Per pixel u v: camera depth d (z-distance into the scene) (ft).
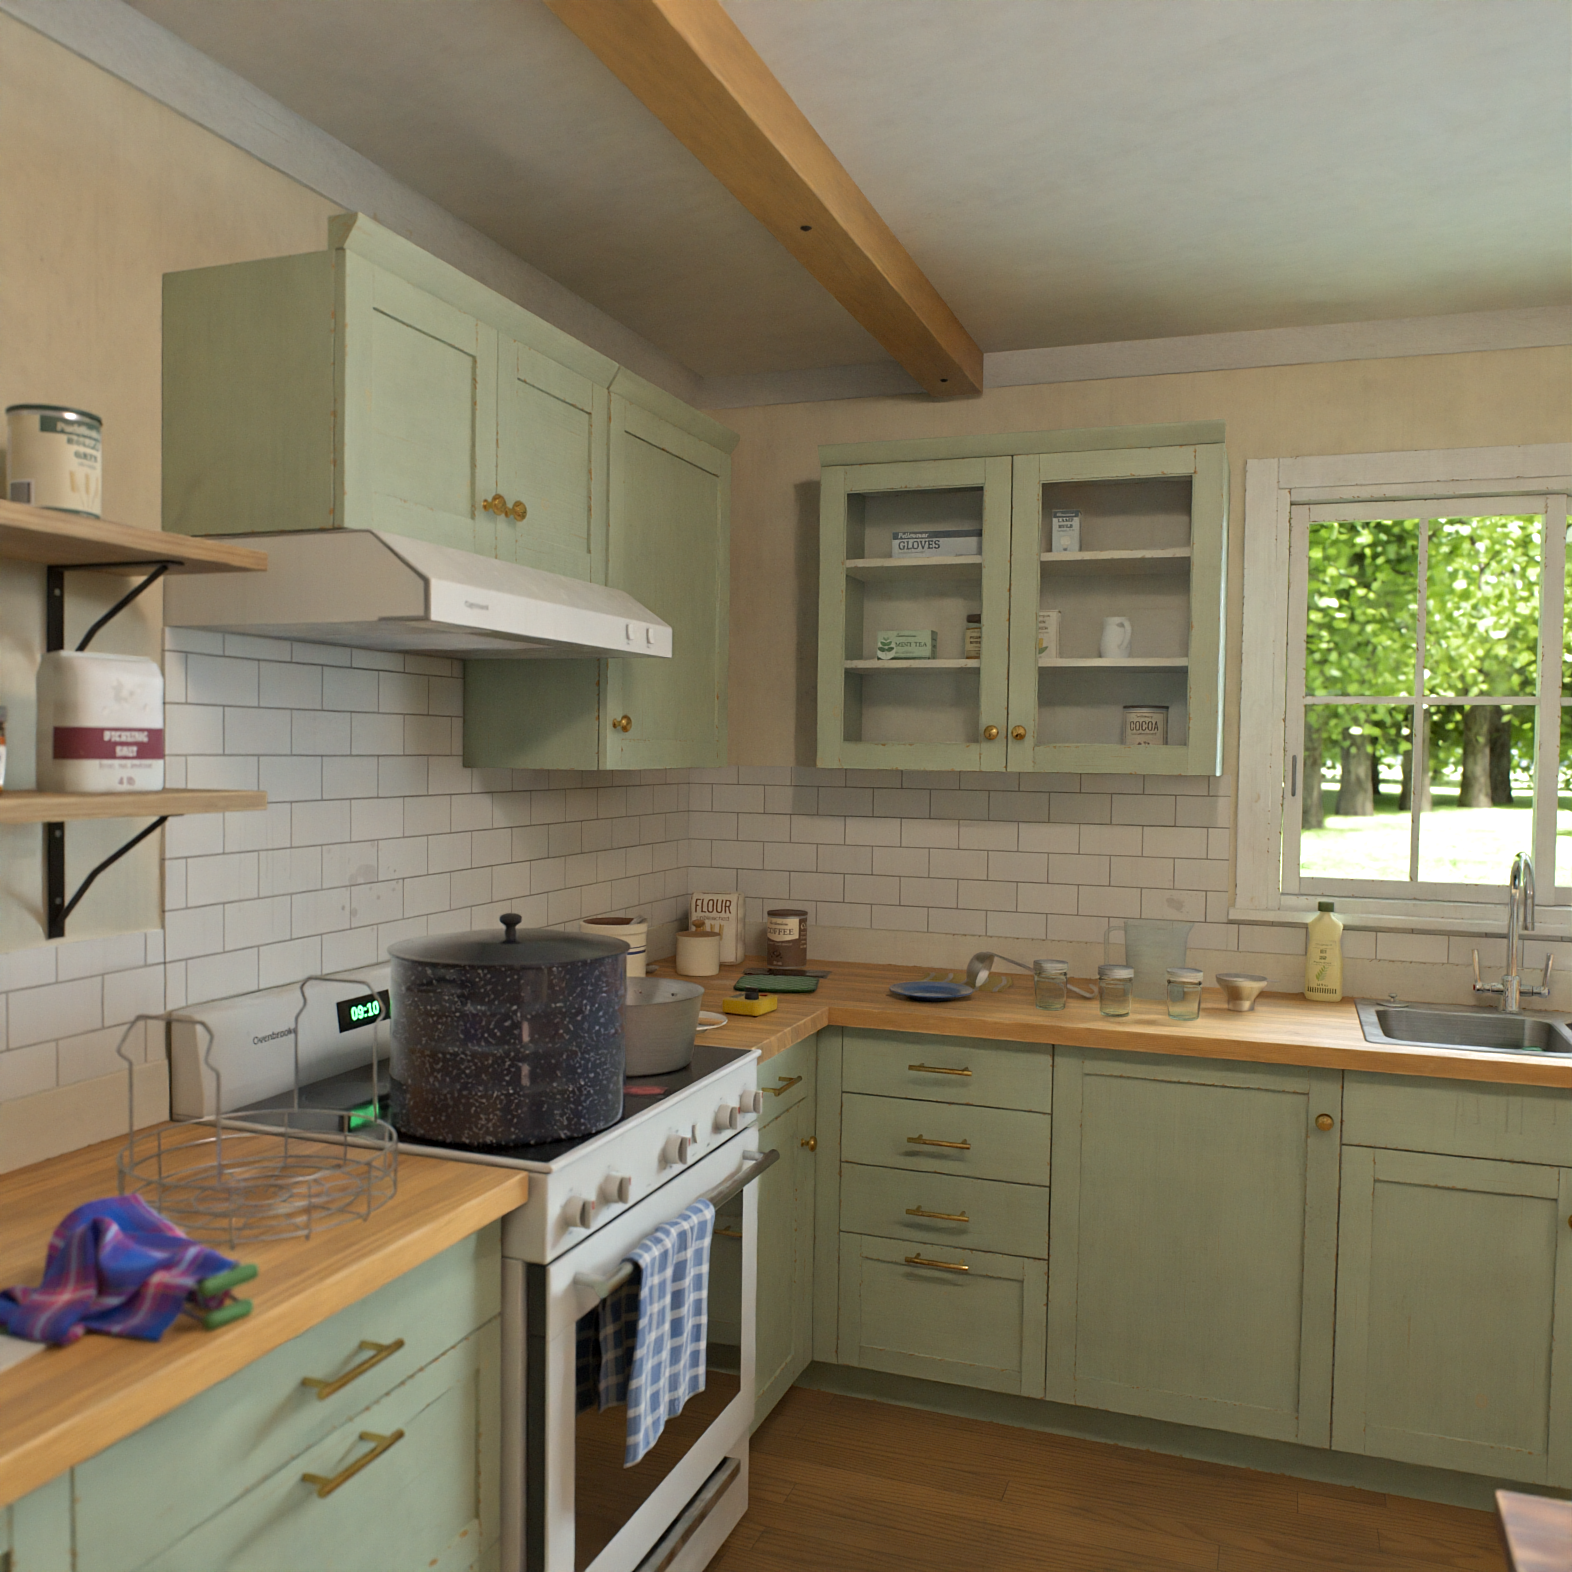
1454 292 9.350
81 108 5.939
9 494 5.260
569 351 7.855
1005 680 10.149
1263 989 10.521
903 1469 9.059
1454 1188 8.433
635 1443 6.126
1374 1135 8.561
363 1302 4.983
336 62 6.406
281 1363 4.573
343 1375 4.686
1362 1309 8.611
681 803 12.062
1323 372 10.307
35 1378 3.845
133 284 6.240
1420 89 6.503
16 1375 3.861
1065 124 6.946
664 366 11.188
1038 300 9.681
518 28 6.083
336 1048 7.368
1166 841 10.781
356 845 7.826
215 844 6.786
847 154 7.342
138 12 5.964
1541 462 9.782
